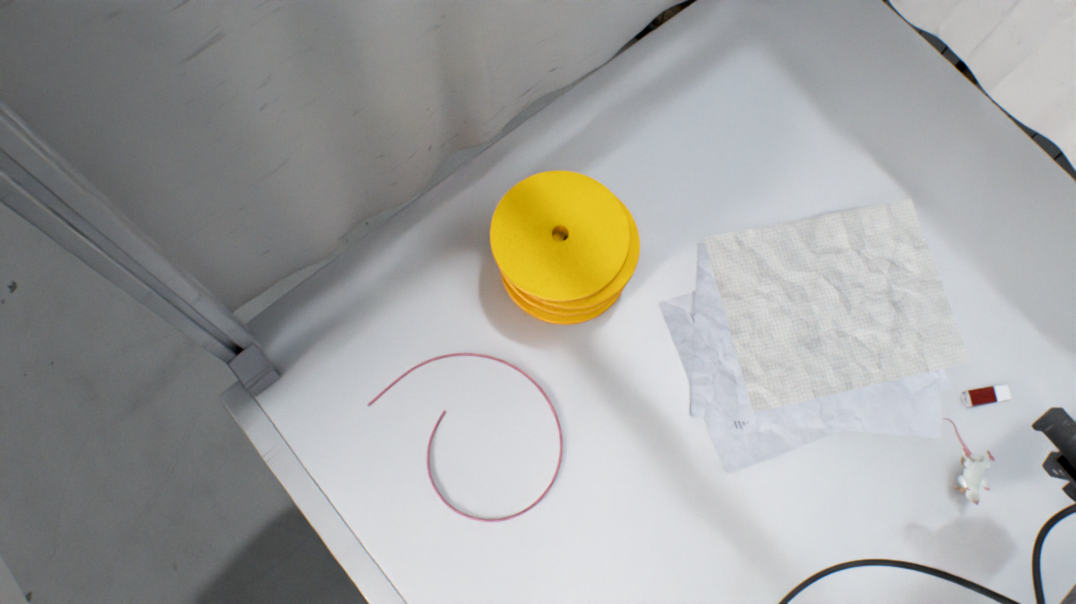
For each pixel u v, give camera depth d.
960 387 0.951
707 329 0.963
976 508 0.905
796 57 1.094
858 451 0.923
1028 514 0.904
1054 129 1.049
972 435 0.933
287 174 0.786
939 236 1.015
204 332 0.808
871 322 0.971
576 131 1.044
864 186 1.033
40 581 1.590
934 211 1.026
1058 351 0.970
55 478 1.658
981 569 0.883
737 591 0.869
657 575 0.872
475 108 0.950
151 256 0.647
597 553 0.878
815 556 0.883
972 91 1.088
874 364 0.955
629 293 0.976
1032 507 0.907
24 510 1.634
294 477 0.895
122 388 1.727
